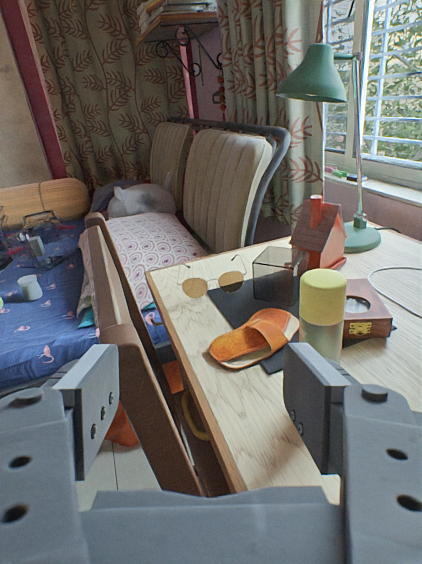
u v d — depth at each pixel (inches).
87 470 3.27
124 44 81.40
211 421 17.02
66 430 1.99
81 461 3.17
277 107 47.67
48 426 2.03
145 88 86.47
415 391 17.32
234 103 60.81
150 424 11.73
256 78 48.51
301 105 43.25
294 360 4.15
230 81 59.21
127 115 86.21
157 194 62.48
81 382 3.23
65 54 77.10
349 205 45.01
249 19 48.15
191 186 55.97
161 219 53.14
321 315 14.46
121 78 83.30
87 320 40.90
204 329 23.68
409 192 38.09
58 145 84.50
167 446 12.43
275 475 14.35
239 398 18.11
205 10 60.89
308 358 3.91
